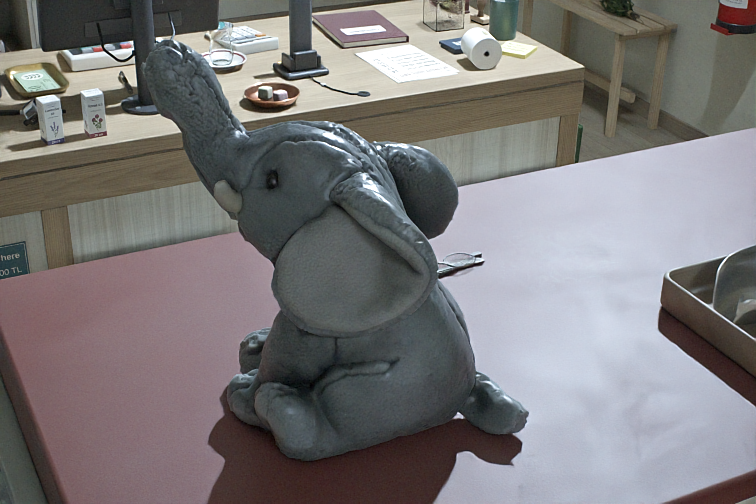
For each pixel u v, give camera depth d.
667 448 0.818
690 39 4.489
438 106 2.468
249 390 0.820
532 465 0.799
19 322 0.951
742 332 0.897
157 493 0.766
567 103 2.623
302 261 0.734
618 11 4.547
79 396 0.861
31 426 0.838
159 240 2.311
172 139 2.223
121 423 0.833
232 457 0.801
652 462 0.804
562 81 2.590
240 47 2.611
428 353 0.775
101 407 0.849
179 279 1.018
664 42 4.546
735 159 1.274
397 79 2.499
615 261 1.061
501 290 1.011
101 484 0.773
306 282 0.738
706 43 4.412
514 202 1.167
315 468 0.792
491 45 2.546
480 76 2.529
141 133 2.213
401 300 0.733
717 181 1.221
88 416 0.839
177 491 0.768
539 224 1.125
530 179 1.217
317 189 0.737
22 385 0.873
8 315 0.960
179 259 1.050
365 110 2.391
